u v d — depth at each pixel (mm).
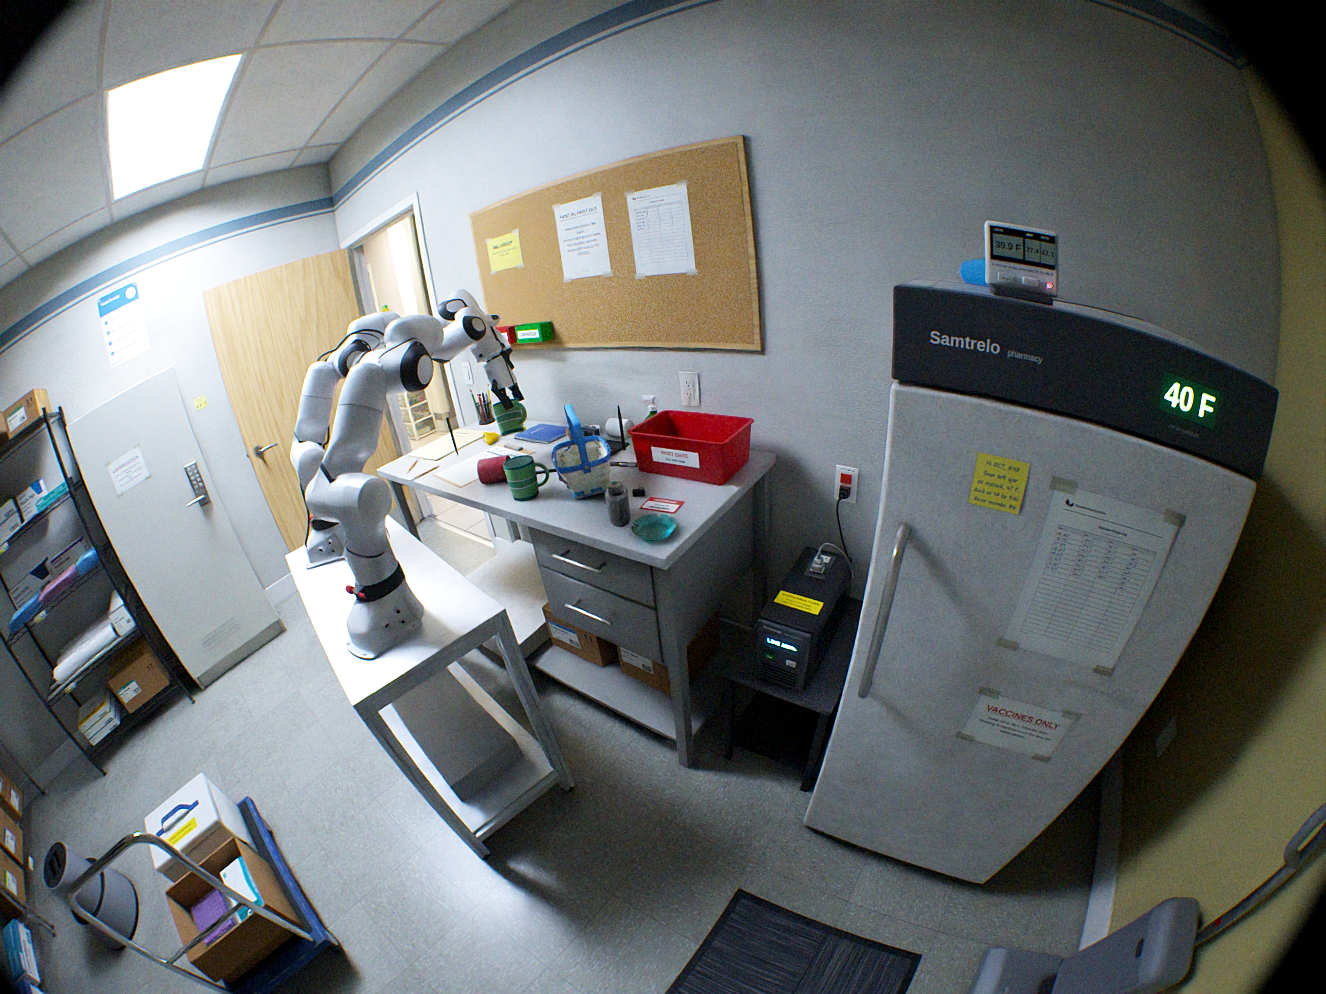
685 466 1342
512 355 1964
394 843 1310
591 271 1506
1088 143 485
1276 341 299
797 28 727
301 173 1990
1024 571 549
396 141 1698
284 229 2069
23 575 1070
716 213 1166
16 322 742
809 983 830
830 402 1280
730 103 962
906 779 868
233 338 1964
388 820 1391
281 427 2371
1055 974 499
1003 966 637
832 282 1103
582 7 939
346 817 1386
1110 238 581
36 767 977
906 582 685
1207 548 327
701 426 1479
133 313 1452
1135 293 600
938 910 909
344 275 2417
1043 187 634
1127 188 477
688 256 1286
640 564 1151
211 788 1064
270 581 2604
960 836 838
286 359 2283
